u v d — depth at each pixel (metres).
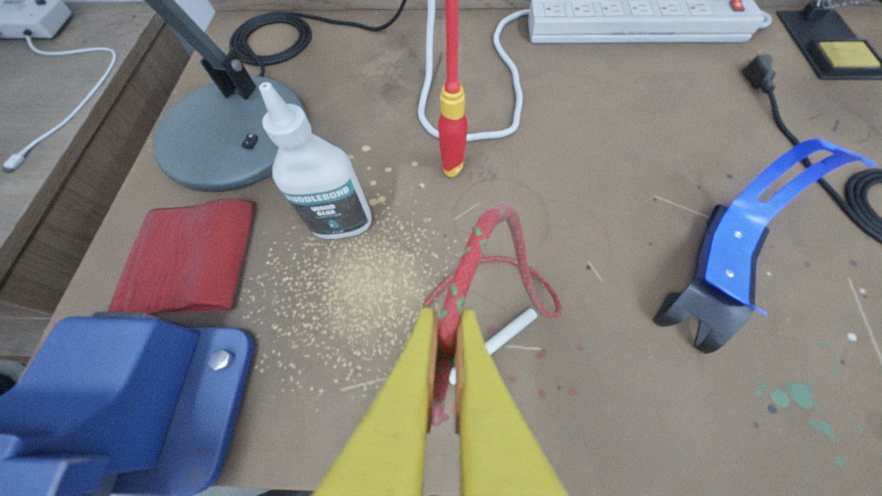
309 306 0.344
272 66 0.506
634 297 0.340
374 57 0.509
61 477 0.179
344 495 0.051
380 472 0.055
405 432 0.061
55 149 0.445
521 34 0.524
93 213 0.490
